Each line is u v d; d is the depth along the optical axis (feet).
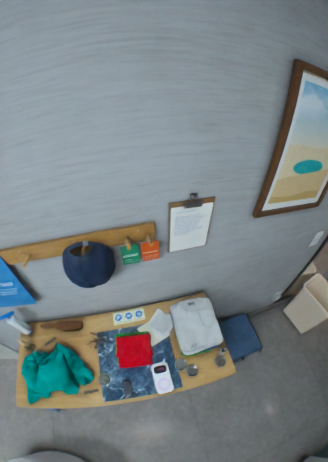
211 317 2.828
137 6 0.758
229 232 2.515
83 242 1.836
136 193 1.800
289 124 1.466
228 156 1.719
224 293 3.919
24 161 1.324
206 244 2.578
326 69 1.129
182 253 2.595
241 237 2.659
